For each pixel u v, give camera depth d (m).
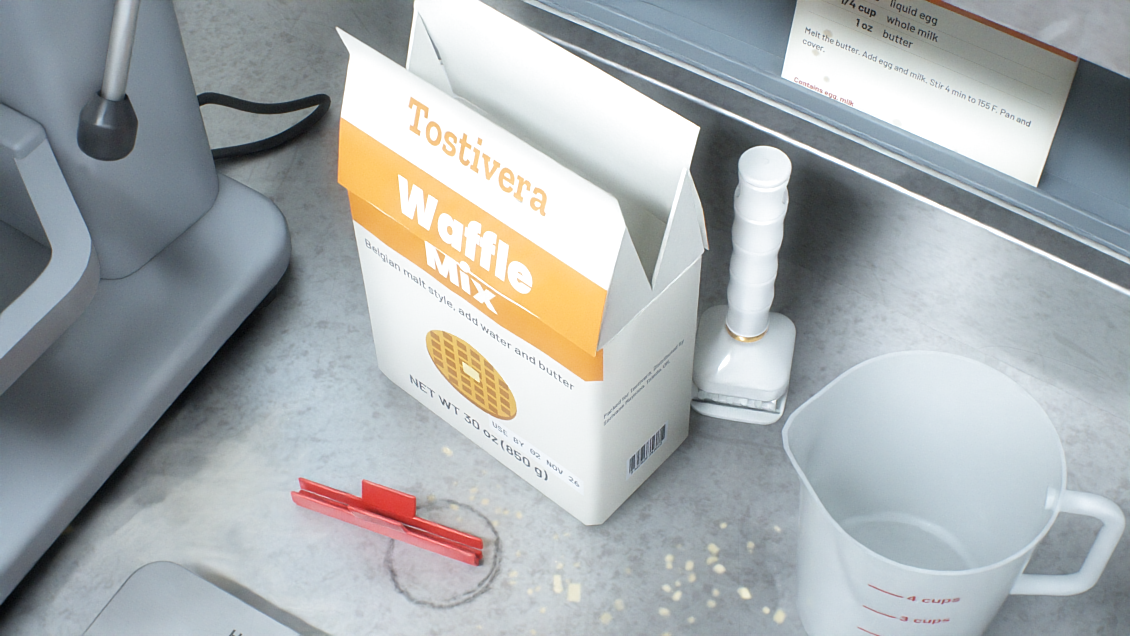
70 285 0.754
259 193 0.962
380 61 0.722
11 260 0.931
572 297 0.712
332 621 0.824
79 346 0.889
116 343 0.890
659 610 0.824
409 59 0.780
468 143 0.716
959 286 0.895
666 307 0.756
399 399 0.911
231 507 0.868
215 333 0.905
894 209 0.883
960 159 0.813
